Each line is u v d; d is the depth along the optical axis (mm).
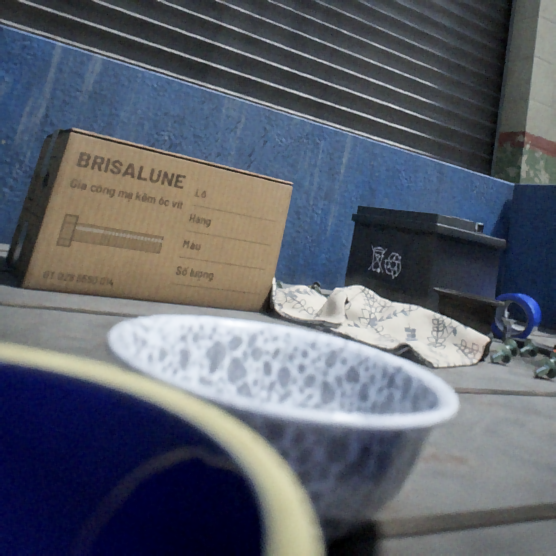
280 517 92
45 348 398
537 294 1425
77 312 531
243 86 1971
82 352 406
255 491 103
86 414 140
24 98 978
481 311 853
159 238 675
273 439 180
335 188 1291
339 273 1273
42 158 757
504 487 309
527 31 2577
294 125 1252
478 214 1519
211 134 1149
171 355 276
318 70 2140
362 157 1339
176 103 1117
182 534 112
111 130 1048
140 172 670
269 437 180
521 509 281
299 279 1219
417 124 2370
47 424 140
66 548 123
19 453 136
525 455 371
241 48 1982
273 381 302
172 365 275
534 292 1434
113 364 392
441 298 888
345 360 304
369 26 2273
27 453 136
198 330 293
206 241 708
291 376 304
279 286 977
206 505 113
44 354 150
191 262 694
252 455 113
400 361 288
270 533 89
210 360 293
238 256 730
